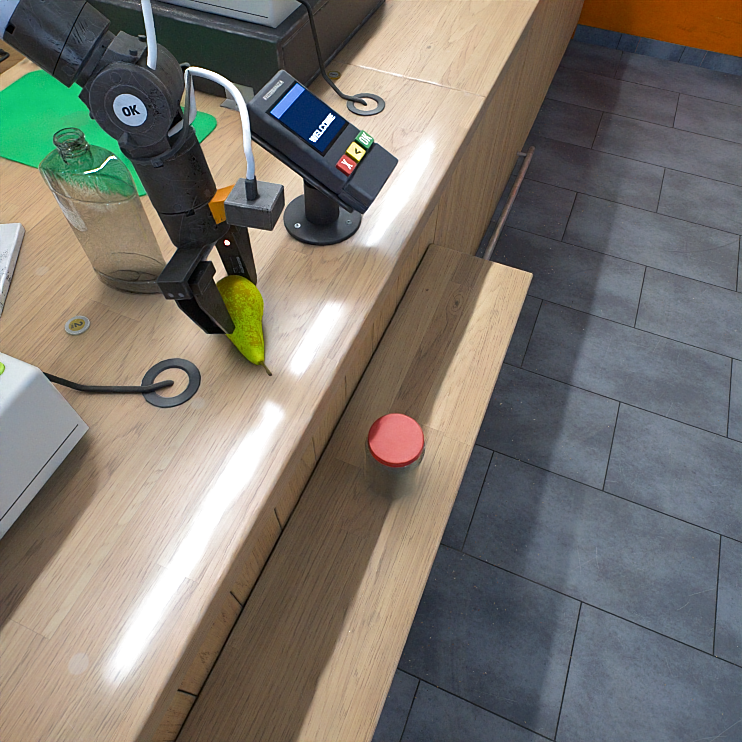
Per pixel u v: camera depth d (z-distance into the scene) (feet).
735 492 4.931
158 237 2.285
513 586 4.448
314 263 2.221
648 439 5.207
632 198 7.133
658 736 3.906
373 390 2.725
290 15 2.643
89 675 1.407
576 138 7.831
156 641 1.453
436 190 2.504
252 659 2.063
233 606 2.055
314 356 1.969
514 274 3.177
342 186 2.019
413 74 3.022
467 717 3.946
